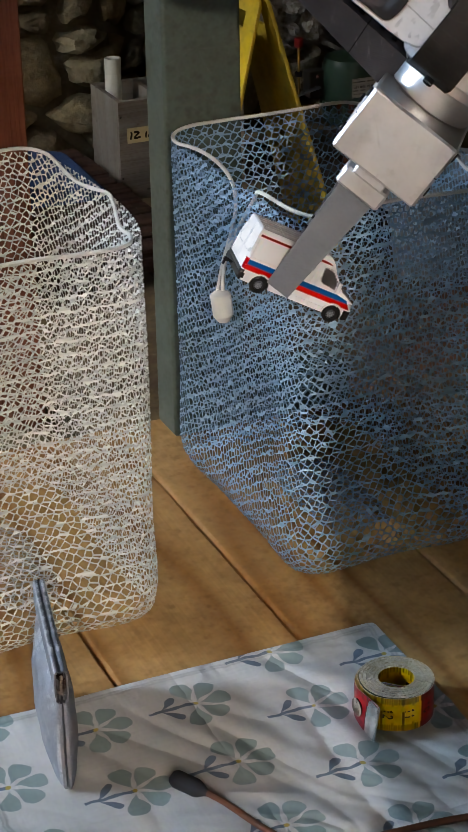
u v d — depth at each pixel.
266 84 4.225
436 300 1.243
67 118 4.778
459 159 1.286
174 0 1.343
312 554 1.277
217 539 1.341
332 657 1.196
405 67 1.019
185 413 1.428
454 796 1.061
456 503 1.385
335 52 4.663
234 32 1.373
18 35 2.895
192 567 1.305
